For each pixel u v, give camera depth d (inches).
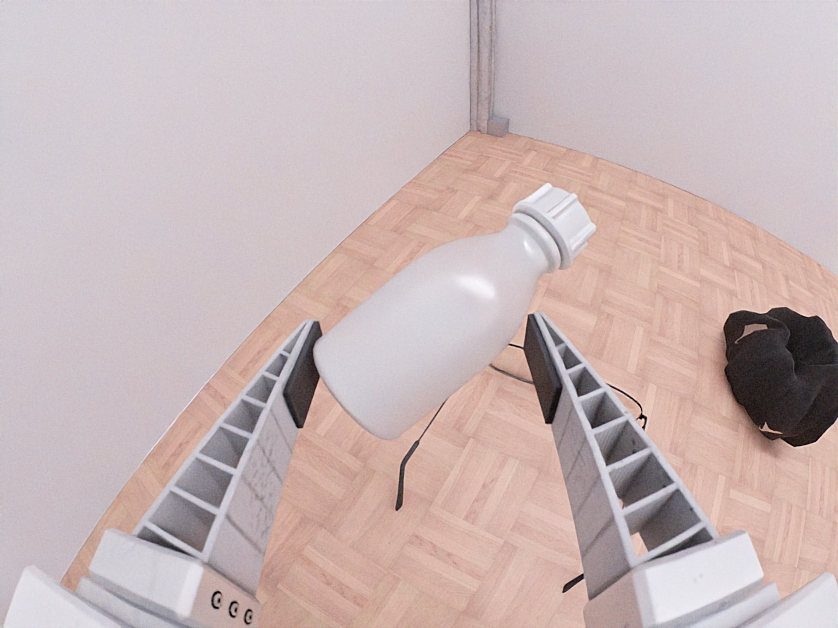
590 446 2.46
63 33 3.35
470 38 17.01
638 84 14.70
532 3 14.39
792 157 11.10
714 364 10.32
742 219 15.60
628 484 2.56
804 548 5.34
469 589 7.26
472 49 17.47
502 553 7.77
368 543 8.17
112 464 8.38
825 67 6.37
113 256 6.99
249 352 12.16
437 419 10.27
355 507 8.80
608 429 2.61
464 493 8.87
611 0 12.00
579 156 19.51
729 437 8.60
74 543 6.99
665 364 10.61
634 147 17.53
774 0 6.19
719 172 15.01
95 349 7.21
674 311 11.94
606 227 15.16
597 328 11.78
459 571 7.58
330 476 9.37
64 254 5.73
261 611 6.92
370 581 7.53
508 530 8.13
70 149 4.93
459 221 15.81
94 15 3.71
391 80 13.44
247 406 3.23
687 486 8.00
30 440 5.59
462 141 20.99
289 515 8.67
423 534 8.26
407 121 15.77
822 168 9.92
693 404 9.56
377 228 15.88
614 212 15.87
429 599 7.17
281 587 7.39
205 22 6.14
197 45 6.36
